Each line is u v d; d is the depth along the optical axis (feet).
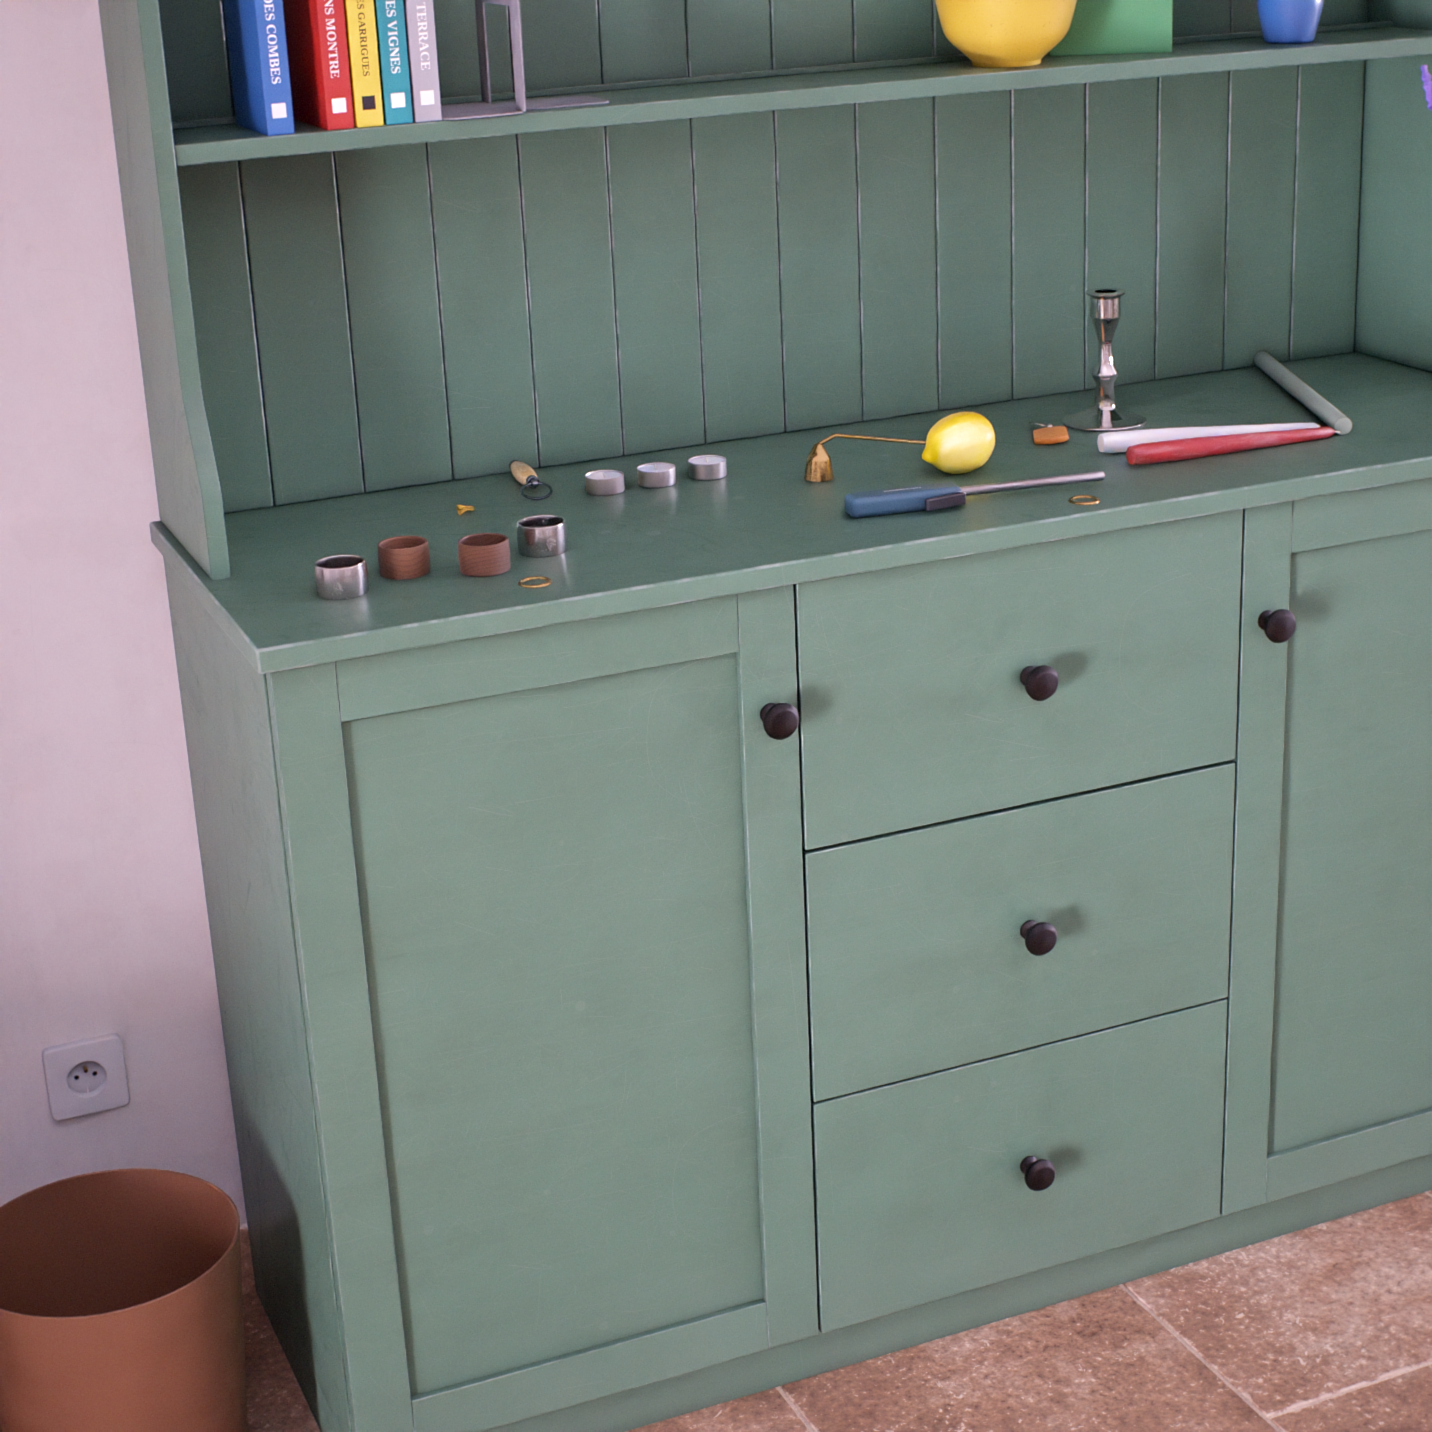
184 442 7.121
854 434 8.451
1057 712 7.586
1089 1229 8.277
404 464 7.995
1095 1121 8.143
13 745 7.847
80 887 8.079
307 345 7.749
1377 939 8.444
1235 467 7.801
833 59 8.169
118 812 8.055
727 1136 7.599
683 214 8.122
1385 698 8.134
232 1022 8.149
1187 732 7.811
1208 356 9.118
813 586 7.109
